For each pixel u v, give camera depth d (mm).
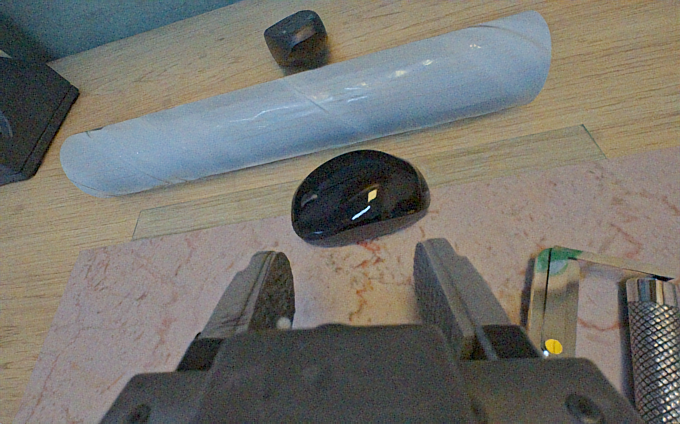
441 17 275
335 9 326
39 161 313
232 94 193
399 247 173
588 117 189
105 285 211
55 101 339
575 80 205
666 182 156
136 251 219
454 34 171
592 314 136
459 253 164
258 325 81
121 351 183
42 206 277
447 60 174
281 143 206
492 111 191
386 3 308
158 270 206
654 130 175
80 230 249
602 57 209
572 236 154
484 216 170
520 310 144
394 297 160
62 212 266
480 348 61
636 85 192
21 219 275
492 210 171
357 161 168
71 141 211
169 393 53
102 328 194
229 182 235
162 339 180
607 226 153
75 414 170
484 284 77
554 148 184
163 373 57
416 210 161
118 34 438
